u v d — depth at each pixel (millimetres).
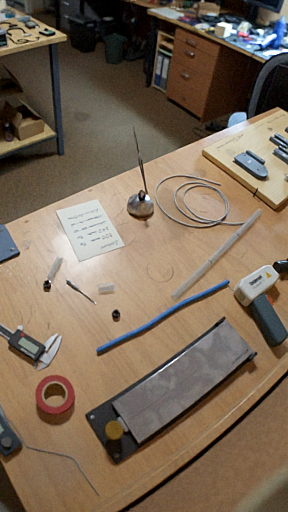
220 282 603
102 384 482
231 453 298
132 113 2595
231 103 2531
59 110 1955
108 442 415
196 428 426
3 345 528
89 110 2632
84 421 442
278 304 562
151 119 2532
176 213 729
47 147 2293
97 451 411
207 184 786
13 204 1918
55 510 353
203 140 922
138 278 616
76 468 395
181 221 712
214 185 790
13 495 439
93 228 703
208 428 403
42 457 405
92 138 2358
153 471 367
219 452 333
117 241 676
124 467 394
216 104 2420
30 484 378
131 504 351
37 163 2173
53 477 386
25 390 476
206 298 581
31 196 1961
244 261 634
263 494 95
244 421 389
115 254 656
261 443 261
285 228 689
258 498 95
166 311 558
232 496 193
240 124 985
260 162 807
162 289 598
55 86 1821
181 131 2417
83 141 2334
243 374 478
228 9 2524
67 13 3814
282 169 801
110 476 386
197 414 441
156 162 853
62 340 535
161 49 2625
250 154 826
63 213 730
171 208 739
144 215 716
